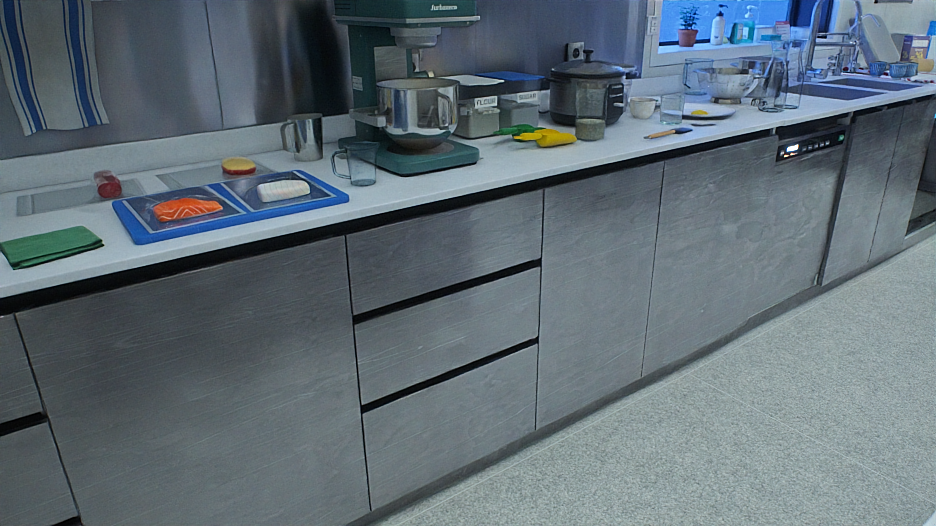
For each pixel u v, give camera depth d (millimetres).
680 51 2898
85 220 1347
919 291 3075
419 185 1561
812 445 2043
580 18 2478
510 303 1773
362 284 1468
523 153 1857
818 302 2981
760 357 2541
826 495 1837
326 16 1898
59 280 1092
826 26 3650
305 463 1529
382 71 1774
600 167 1870
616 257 1987
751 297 2631
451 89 1642
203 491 1389
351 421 1572
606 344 2097
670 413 2213
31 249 1165
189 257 1253
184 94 1735
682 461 1985
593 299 1984
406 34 1588
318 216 1353
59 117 1529
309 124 1748
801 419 2169
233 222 1299
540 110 2487
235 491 1437
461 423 1806
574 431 2129
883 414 2185
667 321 2272
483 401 1832
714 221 2253
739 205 2319
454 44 2184
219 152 1827
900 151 3041
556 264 1835
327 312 1436
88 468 1225
